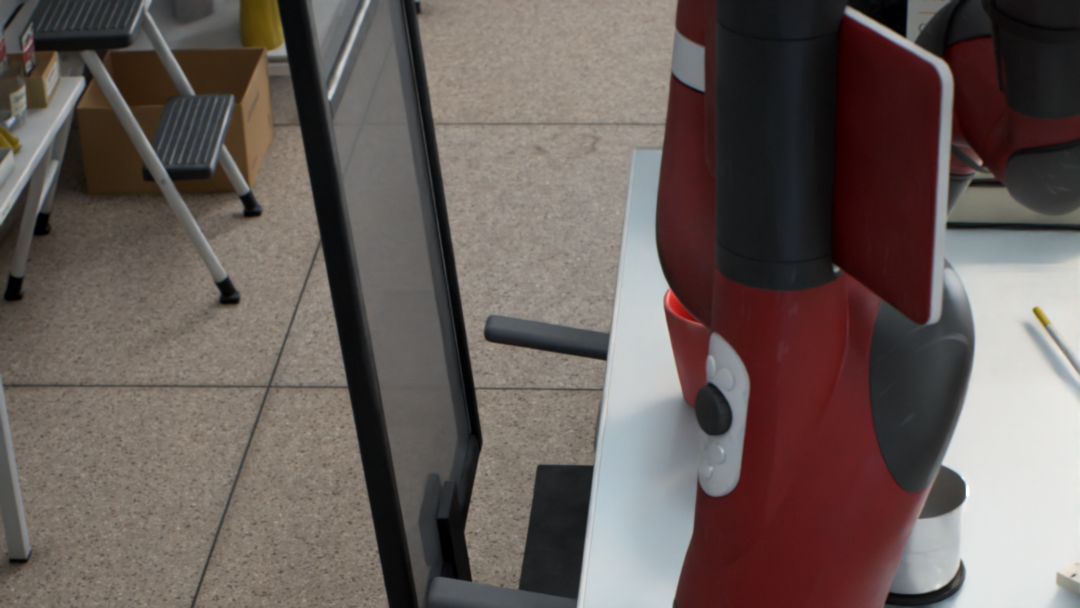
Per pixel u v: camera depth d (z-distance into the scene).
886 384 1.497
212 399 3.728
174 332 3.914
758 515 1.532
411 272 2.319
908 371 1.497
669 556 1.960
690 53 1.604
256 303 3.984
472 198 4.279
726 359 1.495
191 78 4.509
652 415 2.144
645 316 2.296
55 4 3.849
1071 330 2.244
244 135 4.281
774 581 1.546
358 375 2.065
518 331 2.562
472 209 4.241
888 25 2.530
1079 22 1.560
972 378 2.177
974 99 1.744
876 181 1.385
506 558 3.333
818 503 1.518
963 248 2.390
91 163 4.332
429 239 2.427
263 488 3.509
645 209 2.487
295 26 1.889
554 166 4.376
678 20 1.612
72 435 3.658
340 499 3.475
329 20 2.003
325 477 3.526
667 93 4.633
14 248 4.200
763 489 1.522
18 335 3.932
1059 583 1.891
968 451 2.074
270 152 4.482
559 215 4.207
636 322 2.287
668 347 2.245
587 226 4.167
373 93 2.176
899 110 1.343
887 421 1.499
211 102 4.094
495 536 3.379
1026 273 2.342
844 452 1.506
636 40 4.864
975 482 2.033
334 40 2.019
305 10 1.882
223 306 3.981
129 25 3.755
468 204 4.259
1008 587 1.905
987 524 1.980
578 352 2.562
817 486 1.515
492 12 5.025
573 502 2.579
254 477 3.535
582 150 4.429
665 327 2.277
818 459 1.511
